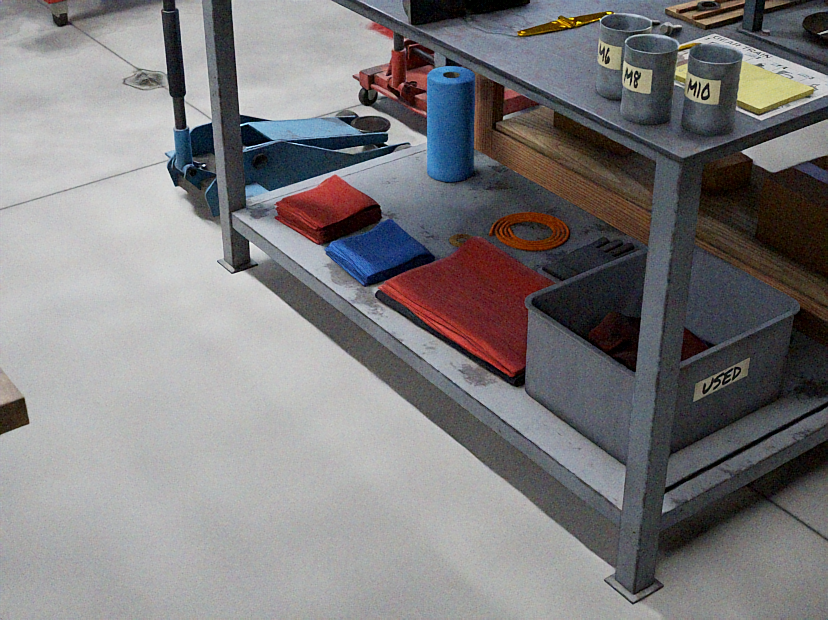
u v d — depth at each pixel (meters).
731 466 2.422
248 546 2.481
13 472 2.663
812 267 2.883
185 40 4.645
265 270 3.324
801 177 2.923
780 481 2.631
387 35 4.674
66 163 3.835
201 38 4.660
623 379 2.341
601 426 2.437
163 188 3.700
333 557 2.455
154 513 2.559
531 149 3.437
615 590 2.379
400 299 2.845
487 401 2.587
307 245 3.102
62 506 2.576
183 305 3.188
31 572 2.422
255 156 3.481
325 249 3.062
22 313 3.161
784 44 2.223
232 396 2.878
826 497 2.589
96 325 3.116
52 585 2.394
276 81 4.333
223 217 3.273
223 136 3.137
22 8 4.934
